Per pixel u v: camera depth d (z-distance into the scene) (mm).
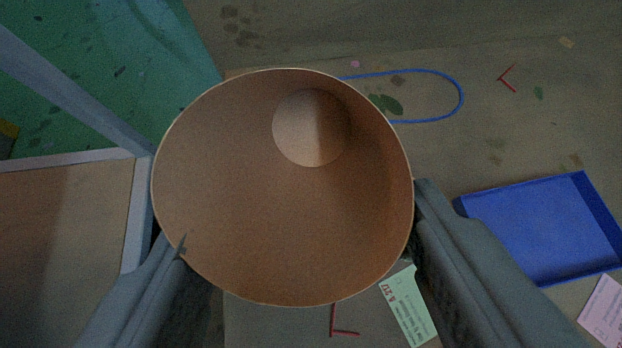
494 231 489
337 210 134
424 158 549
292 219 132
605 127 580
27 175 514
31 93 1599
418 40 645
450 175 535
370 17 567
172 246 82
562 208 506
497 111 595
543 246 479
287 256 108
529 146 561
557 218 499
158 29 1809
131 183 509
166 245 83
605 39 681
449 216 77
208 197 104
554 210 505
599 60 654
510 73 637
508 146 561
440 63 648
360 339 426
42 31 1796
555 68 643
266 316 438
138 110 1557
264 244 111
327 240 115
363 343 424
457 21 610
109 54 1721
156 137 1489
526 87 621
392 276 460
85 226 477
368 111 119
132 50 1735
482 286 58
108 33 1792
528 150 558
